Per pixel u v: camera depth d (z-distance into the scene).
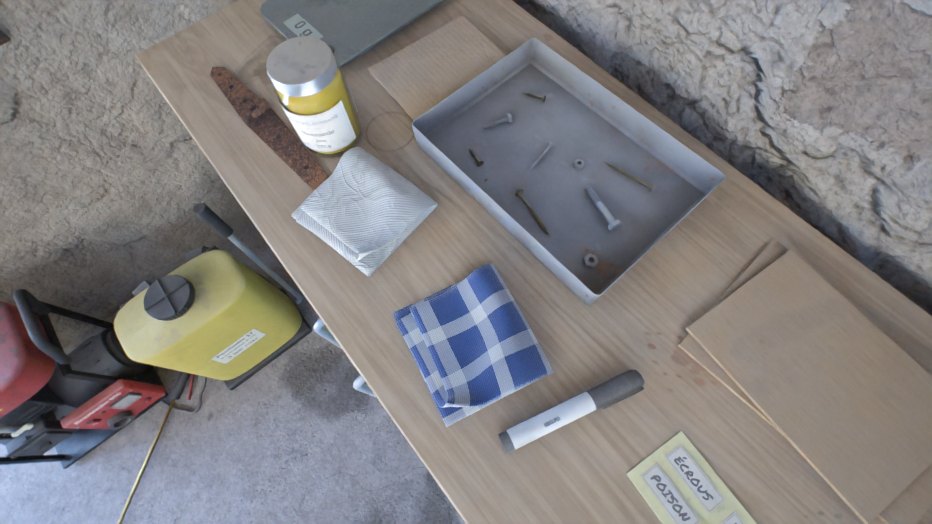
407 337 0.389
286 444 1.210
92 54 0.845
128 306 0.967
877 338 0.367
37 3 0.745
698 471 0.340
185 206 1.254
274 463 1.192
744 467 0.341
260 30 0.558
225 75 0.526
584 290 0.375
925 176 0.351
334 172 0.454
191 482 1.183
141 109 0.979
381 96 0.506
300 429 1.224
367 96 0.507
